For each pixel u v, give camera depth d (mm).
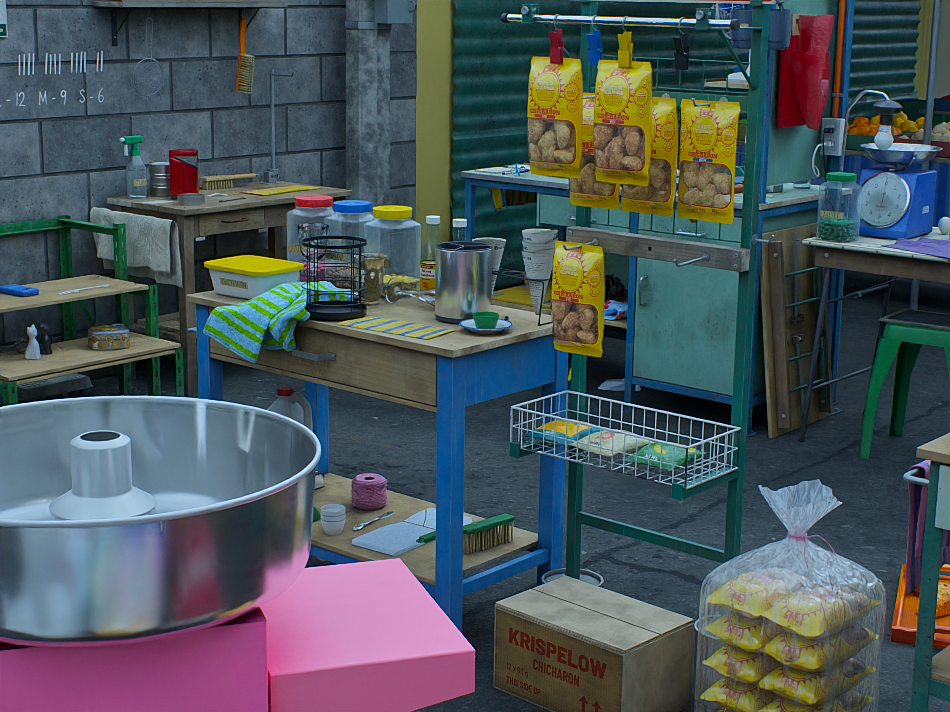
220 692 1784
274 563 1772
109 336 5419
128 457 1858
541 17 3222
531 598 3457
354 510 4015
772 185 5585
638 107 3082
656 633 3284
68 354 5360
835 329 5839
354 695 1858
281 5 6289
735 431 3309
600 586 3654
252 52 6450
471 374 3460
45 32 5708
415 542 3755
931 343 5064
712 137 3155
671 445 3298
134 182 5944
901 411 5483
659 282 5606
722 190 3168
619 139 3121
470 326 3578
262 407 5754
